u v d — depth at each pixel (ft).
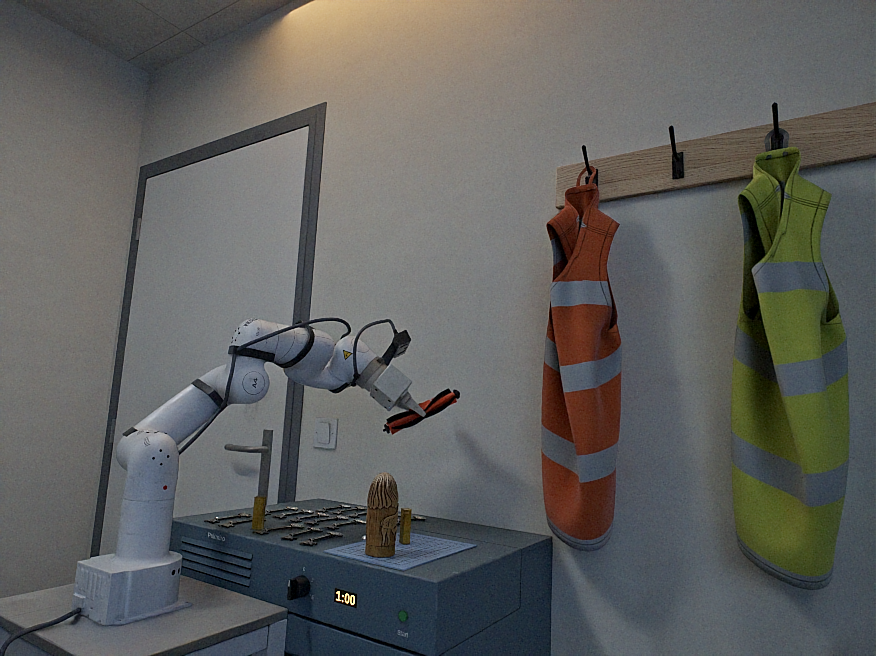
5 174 6.778
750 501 3.194
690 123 4.009
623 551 3.831
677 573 3.636
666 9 4.227
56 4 6.961
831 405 2.982
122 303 7.789
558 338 3.680
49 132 7.194
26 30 7.027
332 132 6.007
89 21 7.246
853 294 3.352
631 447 3.902
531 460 4.277
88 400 7.446
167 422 3.573
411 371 4.997
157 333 7.176
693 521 3.630
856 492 3.209
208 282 6.754
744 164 3.718
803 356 2.959
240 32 7.212
